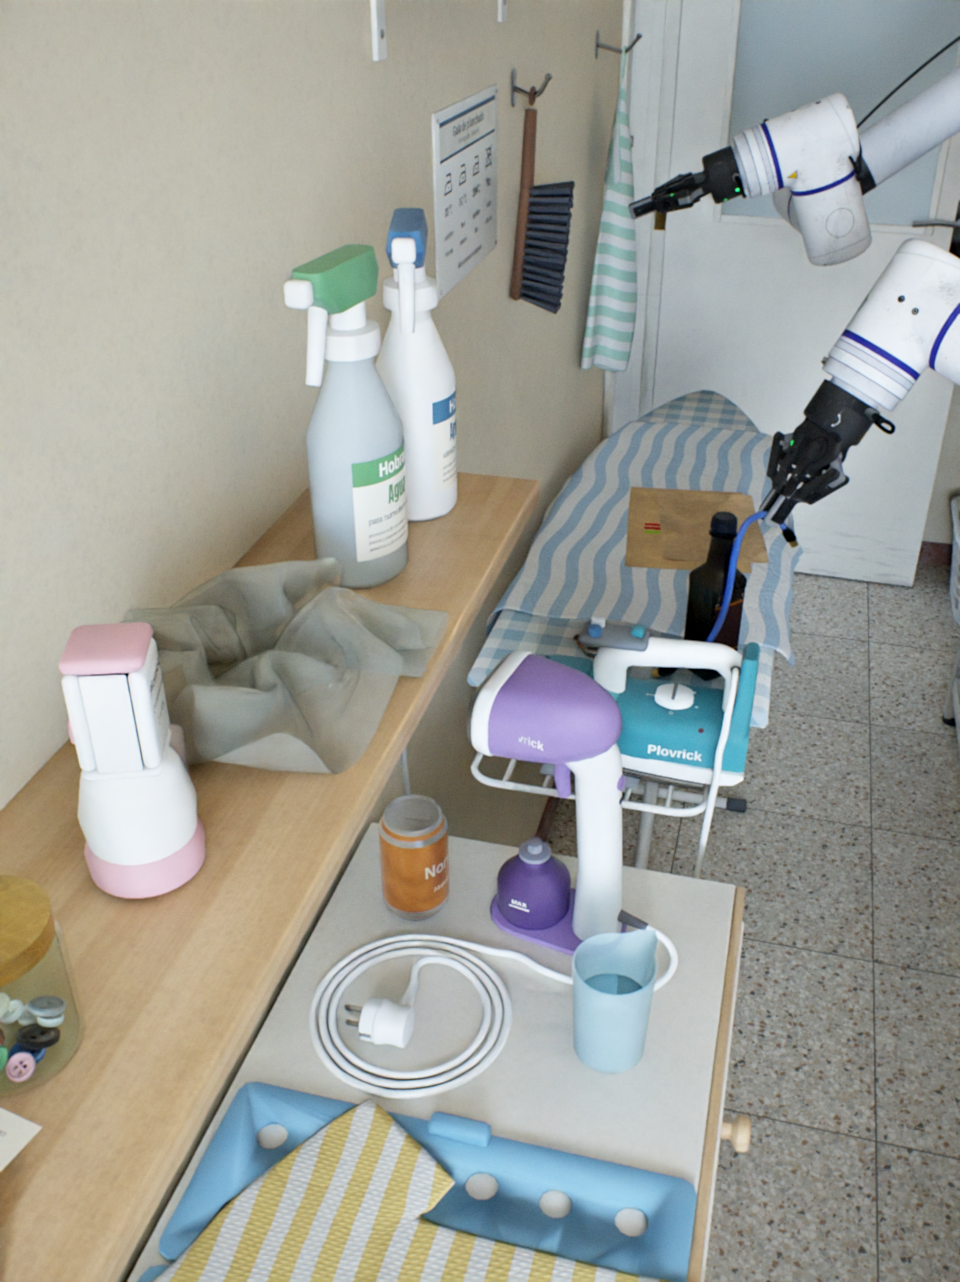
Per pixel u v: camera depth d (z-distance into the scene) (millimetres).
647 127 3105
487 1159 942
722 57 2950
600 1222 896
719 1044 1044
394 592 870
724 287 3225
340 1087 1007
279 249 915
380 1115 969
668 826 2598
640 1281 854
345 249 794
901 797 2680
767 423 3378
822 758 2804
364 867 1239
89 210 669
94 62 656
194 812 602
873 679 3091
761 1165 1896
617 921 1135
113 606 749
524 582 1685
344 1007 1043
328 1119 973
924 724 2920
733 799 2631
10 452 629
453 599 861
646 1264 868
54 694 699
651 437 2163
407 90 1143
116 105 681
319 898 620
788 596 1687
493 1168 935
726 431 2186
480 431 1588
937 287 1293
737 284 3211
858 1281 1735
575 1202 910
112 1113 494
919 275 1299
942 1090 2015
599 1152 954
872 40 2853
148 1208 470
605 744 1022
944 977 2228
